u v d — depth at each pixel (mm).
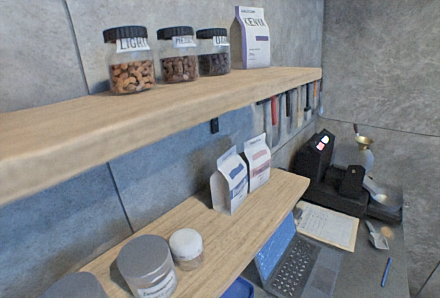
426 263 1194
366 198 921
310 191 1060
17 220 275
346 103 1220
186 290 318
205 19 473
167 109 168
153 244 316
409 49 922
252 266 771
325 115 1341
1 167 92
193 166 558
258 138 544
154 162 459
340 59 1152
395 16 914
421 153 1027
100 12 301
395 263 704
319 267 714
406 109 1009
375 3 944
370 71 1066
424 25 866
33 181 103
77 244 352
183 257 334
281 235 768
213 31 338
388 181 1187
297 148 1188
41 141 117
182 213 504
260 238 415
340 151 979
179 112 177
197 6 445
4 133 142
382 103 1079
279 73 366
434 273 1187
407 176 1106
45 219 303
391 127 1086
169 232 446
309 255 769
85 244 364
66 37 275
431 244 1140
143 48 245
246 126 713
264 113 791
